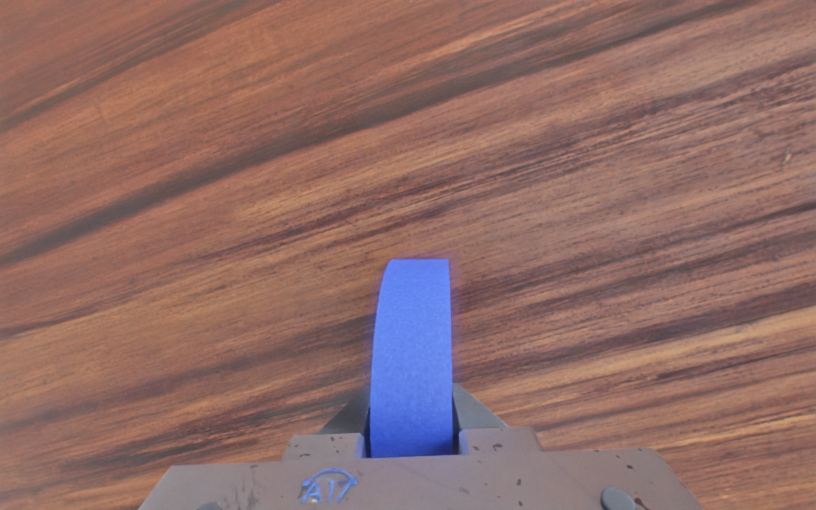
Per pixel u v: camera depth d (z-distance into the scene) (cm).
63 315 21.9
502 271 19.1
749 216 17.7
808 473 18.9
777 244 17.7
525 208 18.6
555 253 18.7
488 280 19.2
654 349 18.9
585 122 17.8
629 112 17.6
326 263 19.9
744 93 17.0
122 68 19.7
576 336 19.2
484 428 10.0
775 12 16.5
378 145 18.9
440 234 19.2
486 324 19.5
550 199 18.4
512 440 9.6
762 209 17.6
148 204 20.5
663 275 18.4
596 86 17.6
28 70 20.2
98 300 21.5
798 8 16.4
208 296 20.8
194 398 21.7
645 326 18.8
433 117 18.5
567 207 18.4
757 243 17.8
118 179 20.5
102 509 23.3
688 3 16.8
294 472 7.9
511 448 9.3
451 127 18.4
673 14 16.9
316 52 18.6
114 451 22.7
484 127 18.3
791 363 18.3
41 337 22.2
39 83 20.2
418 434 10.2
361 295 20.0
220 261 20.5
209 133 19.7
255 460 21.9
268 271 20.3
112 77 19.8
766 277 17.9
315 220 19.7
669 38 17.0
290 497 7.3
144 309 21.3
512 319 19.4
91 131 20.3
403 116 18.6
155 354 21.6
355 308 20.1
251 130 19.4
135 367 21.8
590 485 7.3
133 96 19.8
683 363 18.8
